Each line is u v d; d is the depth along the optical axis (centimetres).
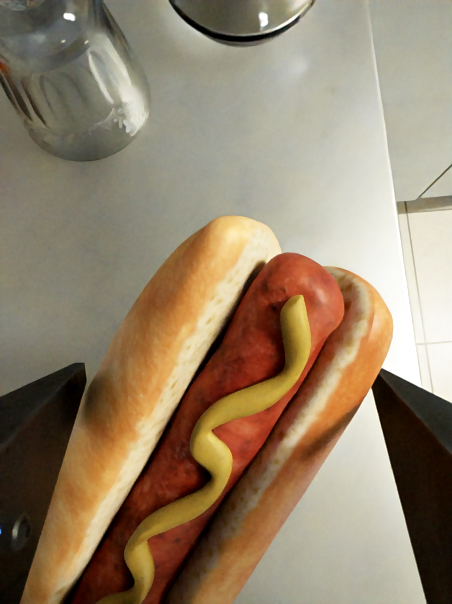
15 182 28.5
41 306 27.4
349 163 28.8
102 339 27.1
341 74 29.7
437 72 62.3
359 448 26.2
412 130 77.1
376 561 25.3
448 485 8.4
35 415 9.6
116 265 27.8
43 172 28.6
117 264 27.8
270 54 29.9
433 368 116.1
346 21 30.2
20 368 26.8
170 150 28.9
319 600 25.0
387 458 26.1
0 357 26.9
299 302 9.8
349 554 25.4
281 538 25.5
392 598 25.1
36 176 28.6
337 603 25.0
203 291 10.4
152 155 28.8
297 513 25.7
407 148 83.3
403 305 27.4
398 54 58.0
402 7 50.5
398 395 11.0
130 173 28.6
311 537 25.5
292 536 25.5
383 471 26.0
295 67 29.7
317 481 25.9
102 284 27.6
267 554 25.4
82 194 28.4
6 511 8.5
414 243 120.9
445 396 115.1
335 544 25.5
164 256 27.9
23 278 27.6
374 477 26.0
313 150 28.9
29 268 27.7
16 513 8.9
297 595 25.1
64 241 28.0
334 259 27.9
